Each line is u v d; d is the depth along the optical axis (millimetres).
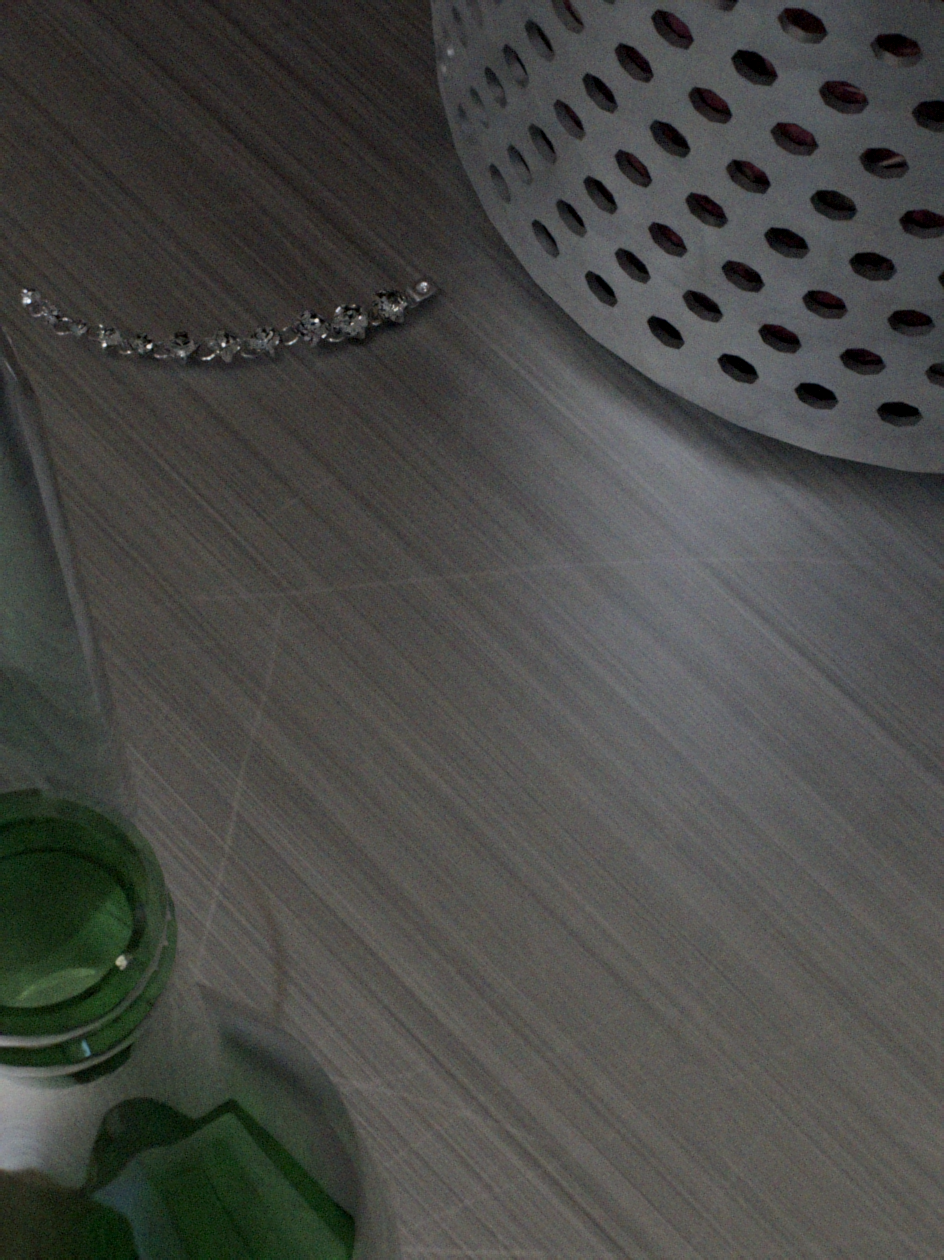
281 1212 562
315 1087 572
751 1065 572
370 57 673
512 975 581
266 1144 568
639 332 617
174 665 611
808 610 612
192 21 678
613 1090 570
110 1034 578
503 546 620
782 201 560
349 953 584
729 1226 559
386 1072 573
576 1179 563
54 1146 569
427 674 608
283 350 641
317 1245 560
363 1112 570
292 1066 574
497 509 624
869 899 585
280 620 614
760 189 562
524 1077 572
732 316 594
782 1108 568
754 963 580
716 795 595
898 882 586
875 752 598
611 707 604
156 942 586
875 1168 563
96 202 659
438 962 582
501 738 602
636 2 540
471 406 634
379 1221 561
